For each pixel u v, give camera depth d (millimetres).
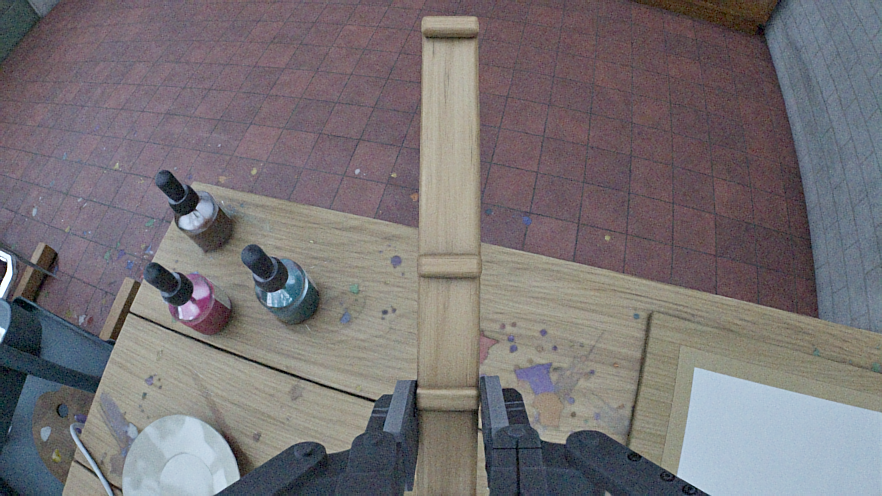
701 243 1251
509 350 368
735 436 310
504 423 121
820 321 351
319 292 401
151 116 1654
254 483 96
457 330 152
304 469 102
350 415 352
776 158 1373
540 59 1622
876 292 869
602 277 390
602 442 104
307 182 1434
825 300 1094
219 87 1684
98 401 364
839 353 335
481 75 1597
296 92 1625
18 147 1695
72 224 1446
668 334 354
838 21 1102
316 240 425
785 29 1486
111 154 1583
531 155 1424
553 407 344
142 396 365
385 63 1659
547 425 338
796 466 290
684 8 1712
